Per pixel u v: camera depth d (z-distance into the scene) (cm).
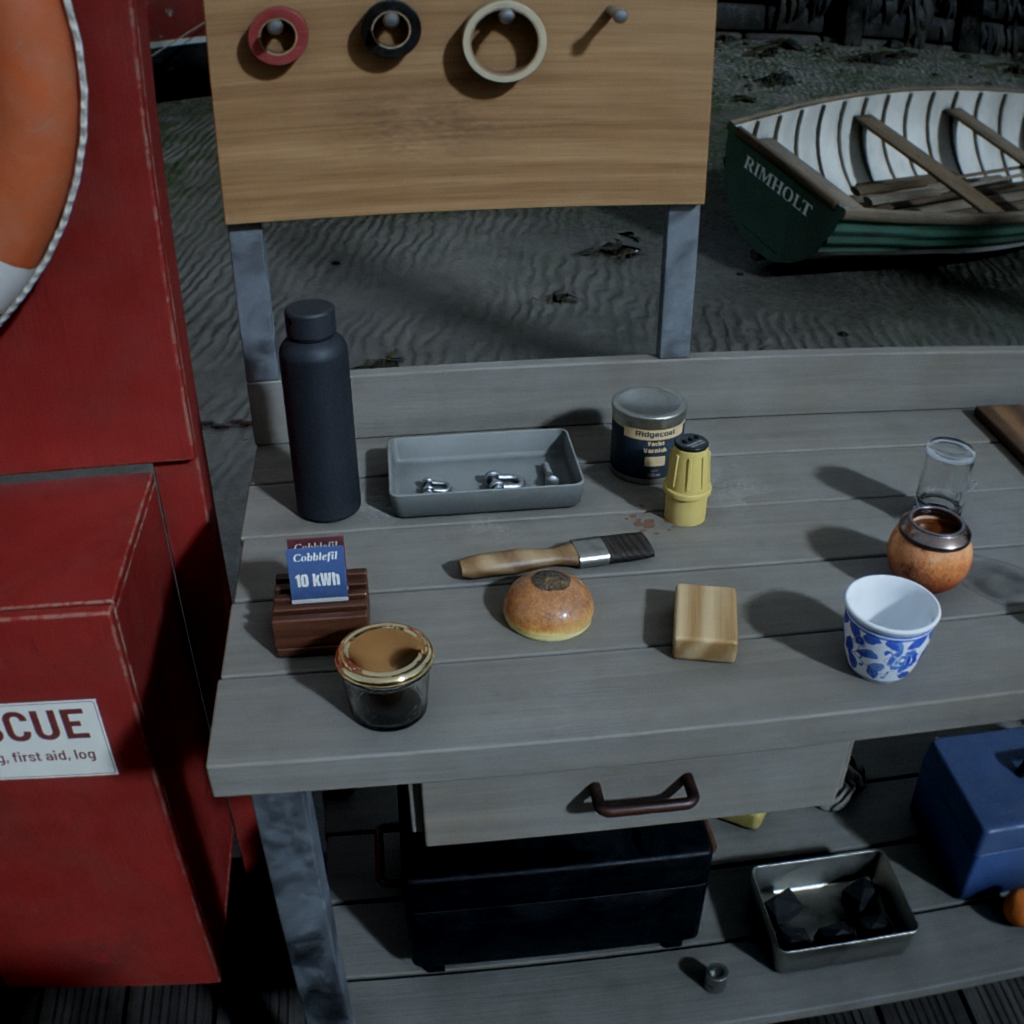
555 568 115.4
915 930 137.0
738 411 144.1
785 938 140.1
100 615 111.1
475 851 131.1
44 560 118.8
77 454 130.8
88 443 130.2
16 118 98.3
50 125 99.9
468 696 98.6
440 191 121.7
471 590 112.3
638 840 132.4
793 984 137.5
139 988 164.8
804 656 103.0
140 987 165.0
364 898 150.5
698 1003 135.6
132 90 107.7
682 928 138.7
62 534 123.3
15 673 114.0
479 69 111.7
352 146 117.5
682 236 129.7
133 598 121.2
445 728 95.1
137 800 126.5
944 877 151.6
